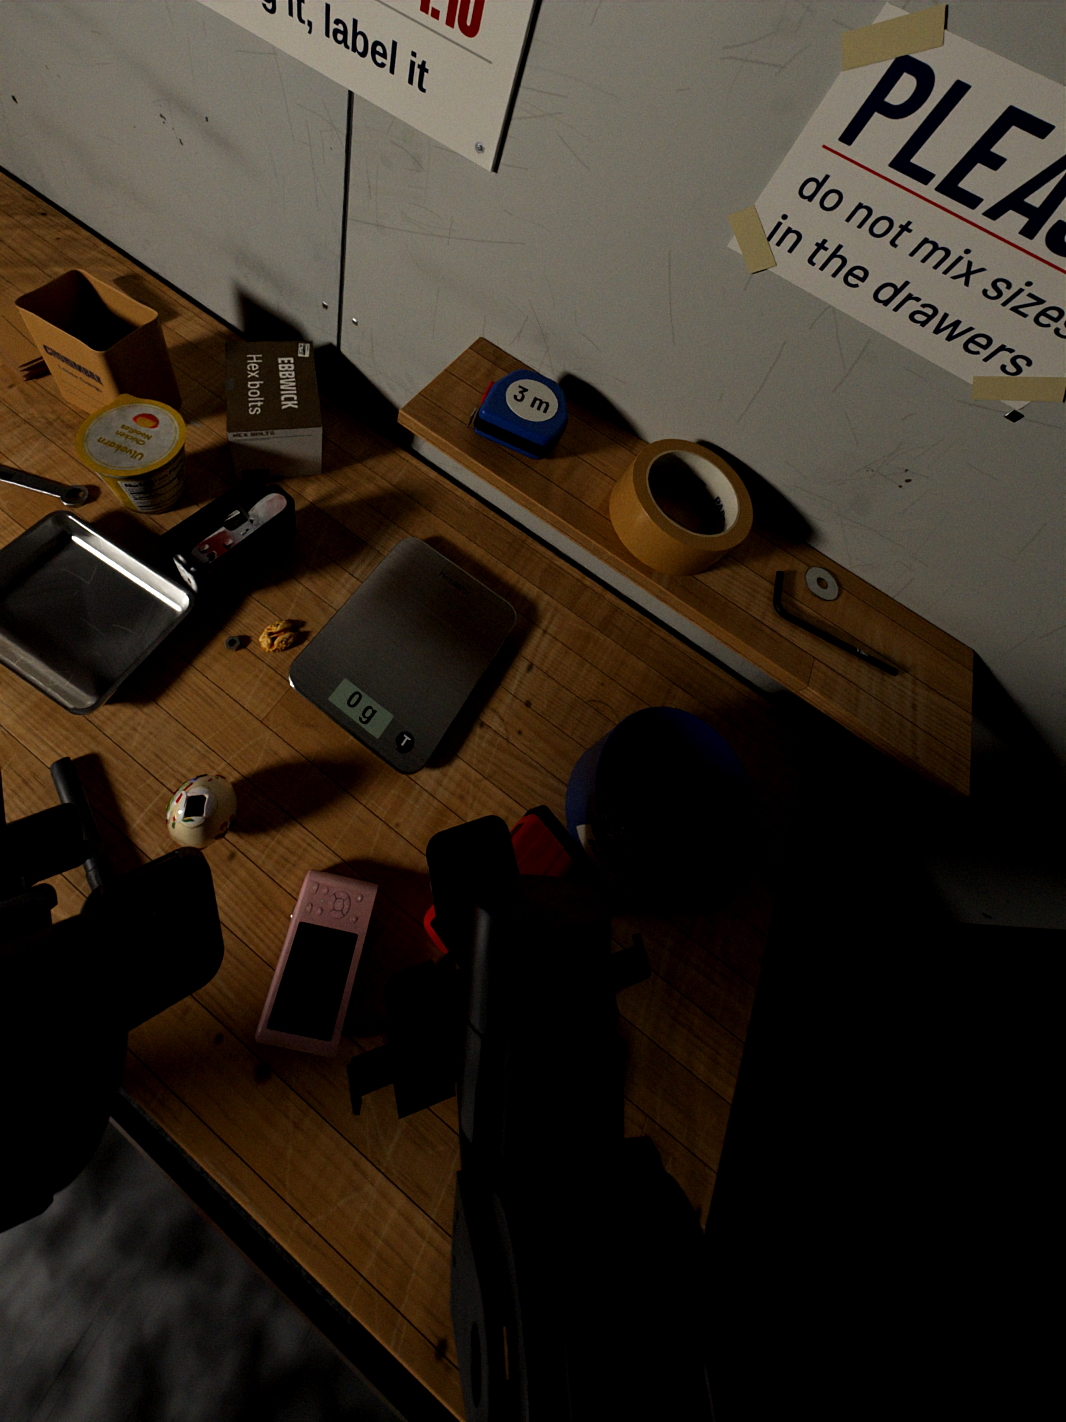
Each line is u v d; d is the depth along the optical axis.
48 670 0.532
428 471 0.761
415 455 0.792
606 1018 0.244
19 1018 0.162
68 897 0.451
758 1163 1.104
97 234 0.880
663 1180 0.197
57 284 0.612
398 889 0.503
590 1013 0.237
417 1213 0.403
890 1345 1.012
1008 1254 1.115
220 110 0.588
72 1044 0.177
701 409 0.506
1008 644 0.489
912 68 0.305
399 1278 0.386
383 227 0.569
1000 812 0.619
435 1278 0.389
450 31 0.414
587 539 0.480
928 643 0.501
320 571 0.649
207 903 0.245
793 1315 1.005
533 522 0.743
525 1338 0.157
